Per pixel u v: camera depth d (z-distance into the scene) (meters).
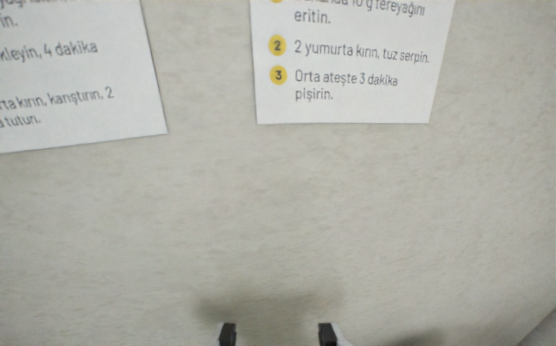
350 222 0.164
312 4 0.096
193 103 0.108
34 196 0.111
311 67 0.109
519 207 0.209
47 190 0.111
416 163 0.152
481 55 0.124
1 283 0.131
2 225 0.114
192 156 0.120
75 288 0.144
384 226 0.174
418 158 0.150
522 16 0.117
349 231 0.168
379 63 0.114
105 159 0.110
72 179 0.111
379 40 0.109
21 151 0.099
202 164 0.123
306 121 0.122
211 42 0.097
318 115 0.122
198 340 0.198
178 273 0.155
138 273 0.148
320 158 0.135
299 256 0.169
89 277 0.142
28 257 0.126
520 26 0.120
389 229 0.177
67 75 0.089
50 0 0.076
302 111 0.119
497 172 0.176
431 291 0.247
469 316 0.322
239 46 0.100
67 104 0.094
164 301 0.166
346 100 0.121
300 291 0.190
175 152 0.117
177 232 0.139
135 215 0.128
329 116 0.123
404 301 0.243
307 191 0.144
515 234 0.234
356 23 0.103
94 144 0.106
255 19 0.095
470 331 0.360
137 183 0.120
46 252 0.127
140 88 0.098
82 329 0.164
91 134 0.102
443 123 0.141
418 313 0.268
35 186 0.108
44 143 0.099
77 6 0.079
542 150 0.176
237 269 0.163
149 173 0.119
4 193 0.106
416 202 0.170
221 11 0.092
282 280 0.178
